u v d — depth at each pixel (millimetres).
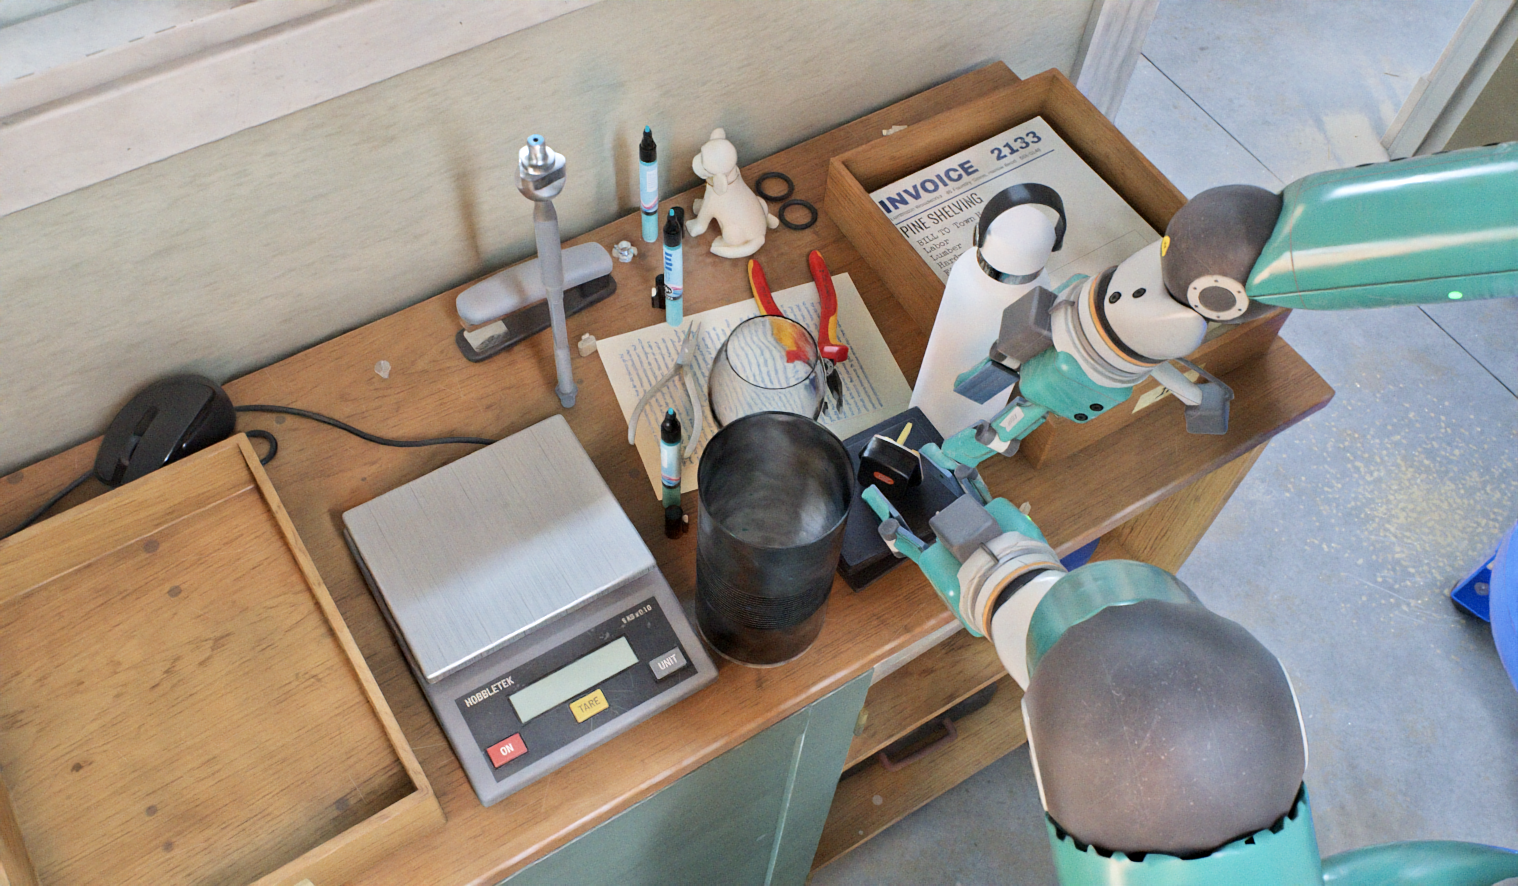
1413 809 1835
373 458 1068
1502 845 1813
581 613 962
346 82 954
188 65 878
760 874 1428
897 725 1377
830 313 1141
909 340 1154
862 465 972
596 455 1078
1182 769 415
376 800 915
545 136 1129
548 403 1104
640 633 961
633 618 964
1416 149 2443
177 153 923
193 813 906
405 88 1009
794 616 912
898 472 955
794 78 1248
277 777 921
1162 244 696
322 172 1027
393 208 1097
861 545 971
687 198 1231
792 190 1236
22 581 979
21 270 947
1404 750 1881
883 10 1242
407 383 1109
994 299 922
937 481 1004
